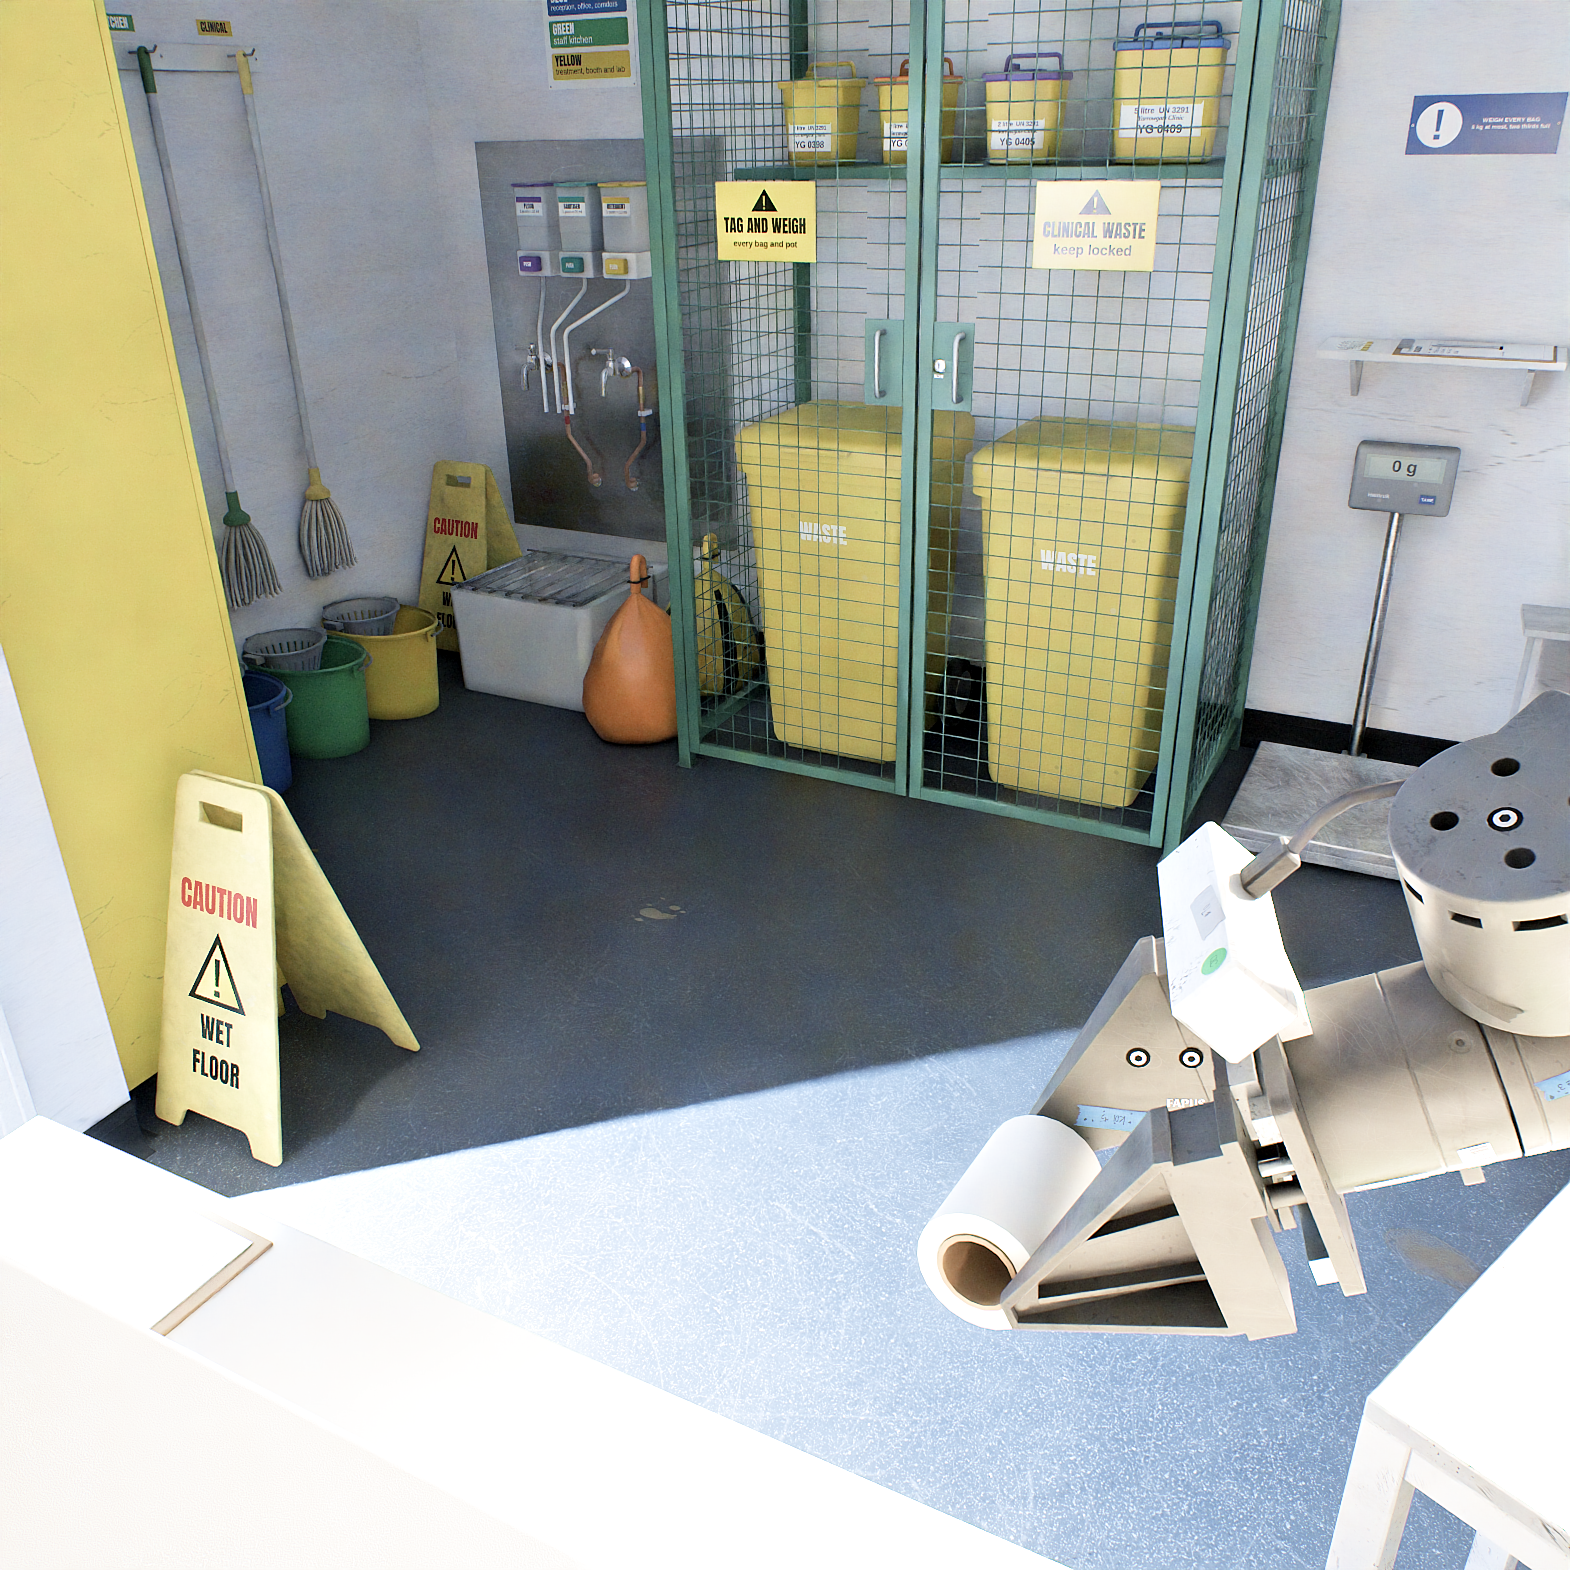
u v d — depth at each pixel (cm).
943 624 367.8
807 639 353.1
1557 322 299.9
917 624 314.6
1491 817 35.0
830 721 362.0
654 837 329.0
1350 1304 196.0
